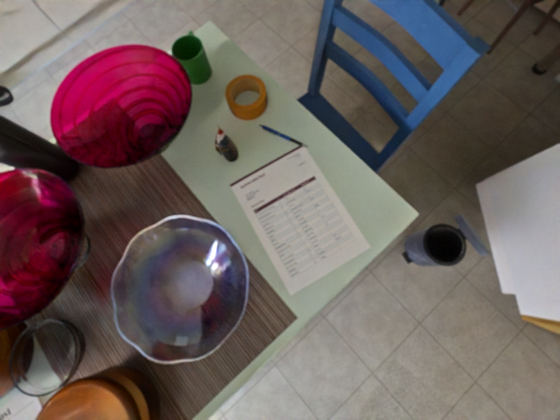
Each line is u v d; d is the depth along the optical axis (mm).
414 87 685
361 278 1326
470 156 1445
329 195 669
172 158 721
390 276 1320
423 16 576
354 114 1547
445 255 1234
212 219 670
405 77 693
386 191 664
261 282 626
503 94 1524
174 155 723
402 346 1241
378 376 1217
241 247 651
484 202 1350
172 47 695
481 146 1456
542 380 1175
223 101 755
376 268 1333
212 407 571
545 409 1148
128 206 692
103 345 612
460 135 1478
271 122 730
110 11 1801
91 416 481
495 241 1294
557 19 1620
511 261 1204
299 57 1668
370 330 1266
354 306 1296
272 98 748
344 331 1272
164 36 1774
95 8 1732
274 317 606
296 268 631
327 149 700
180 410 571
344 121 1041
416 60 1613
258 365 585
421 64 1604
